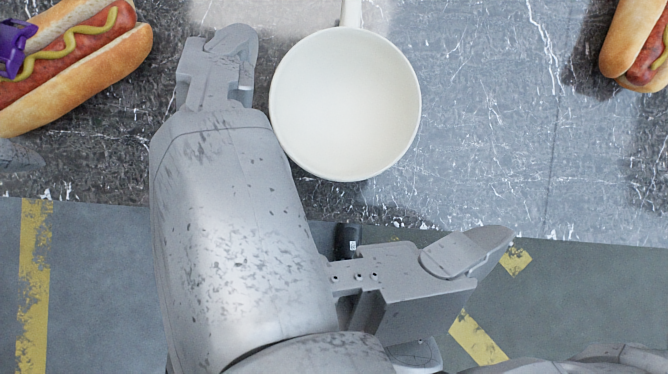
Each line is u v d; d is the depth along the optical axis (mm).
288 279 109
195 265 105
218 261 105
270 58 369
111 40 323
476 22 381
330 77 362
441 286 141
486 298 1236
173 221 113
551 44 388
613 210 404
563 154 396
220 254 105
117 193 367
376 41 319
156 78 362
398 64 328
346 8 315
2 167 277
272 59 369
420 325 148
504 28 383
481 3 380
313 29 370
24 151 286
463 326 1236
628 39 352
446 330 157
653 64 346
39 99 319
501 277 1235
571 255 1248
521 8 383
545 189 397
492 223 396
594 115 396
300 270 111
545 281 1247
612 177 402
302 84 355
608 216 404
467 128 387
